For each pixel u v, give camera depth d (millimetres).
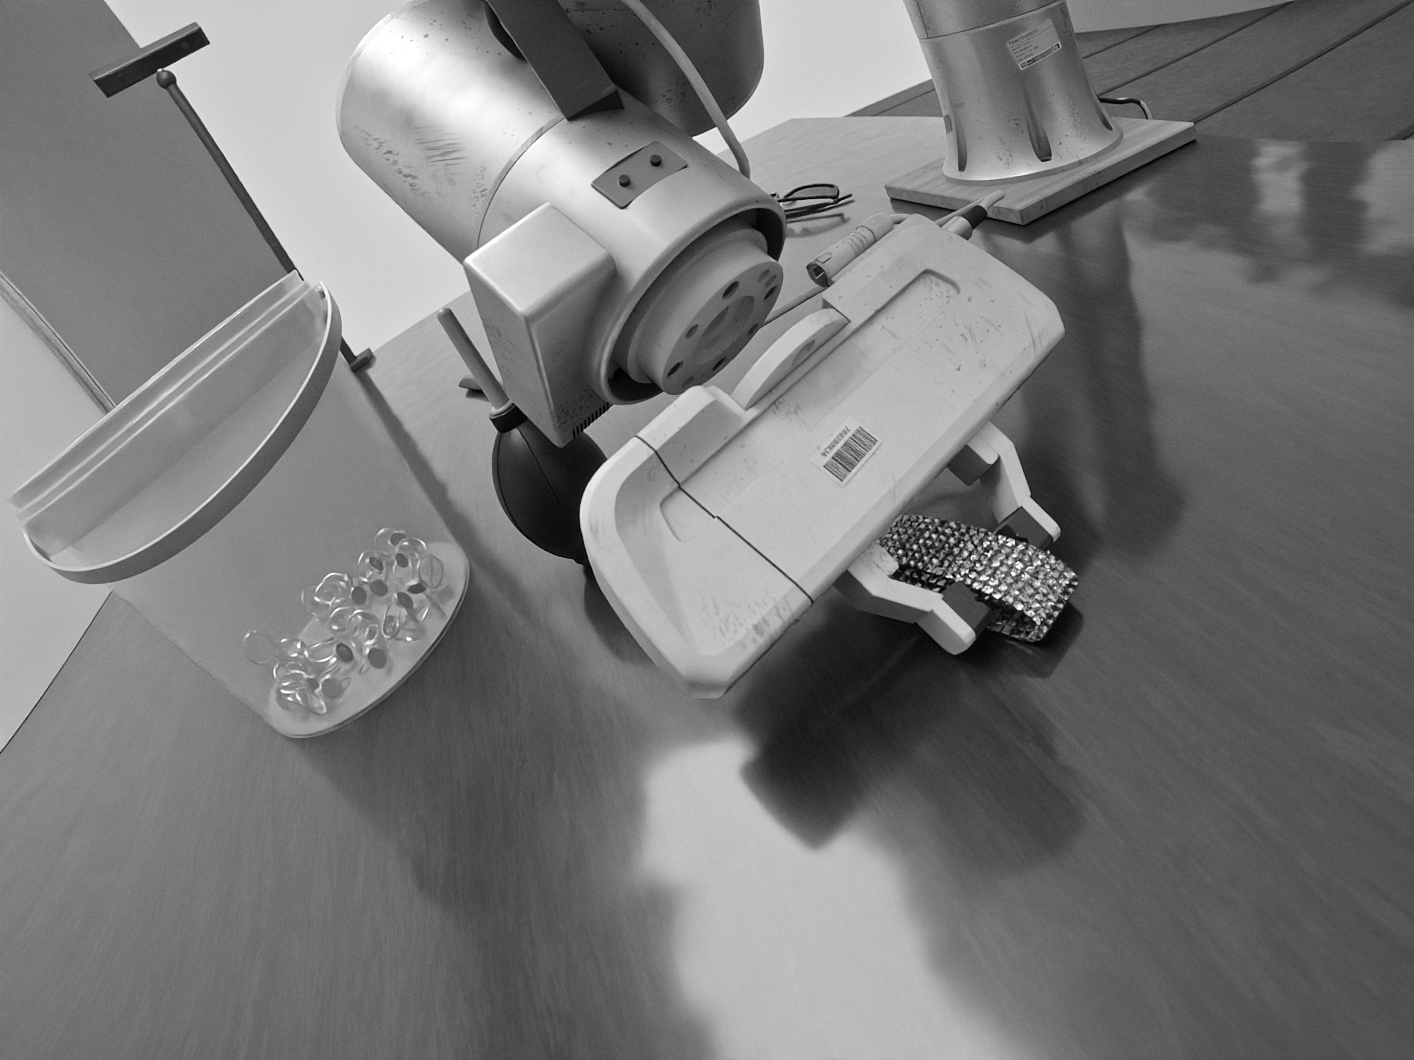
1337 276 310
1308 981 134
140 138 1905
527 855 269
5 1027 308
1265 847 159
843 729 255
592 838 263
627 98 266
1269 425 264
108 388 1253
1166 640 221
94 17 2021
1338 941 137
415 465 655
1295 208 373
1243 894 154
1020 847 195
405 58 261
